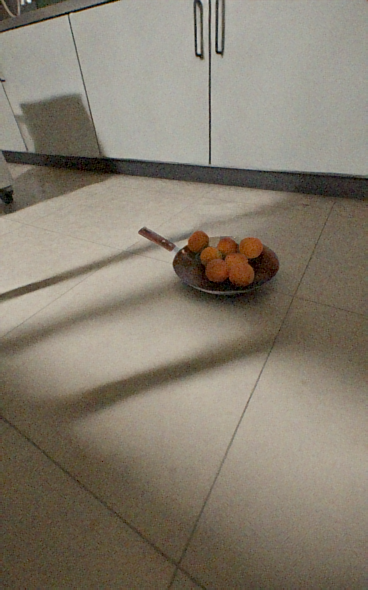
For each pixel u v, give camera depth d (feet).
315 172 3.977
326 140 3.644
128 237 3.525
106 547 1.173
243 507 1.248
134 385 1.792
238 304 2.350
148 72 4.337
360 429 1.478
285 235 3.270
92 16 4.298
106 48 4.467
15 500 1.332
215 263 2.490
